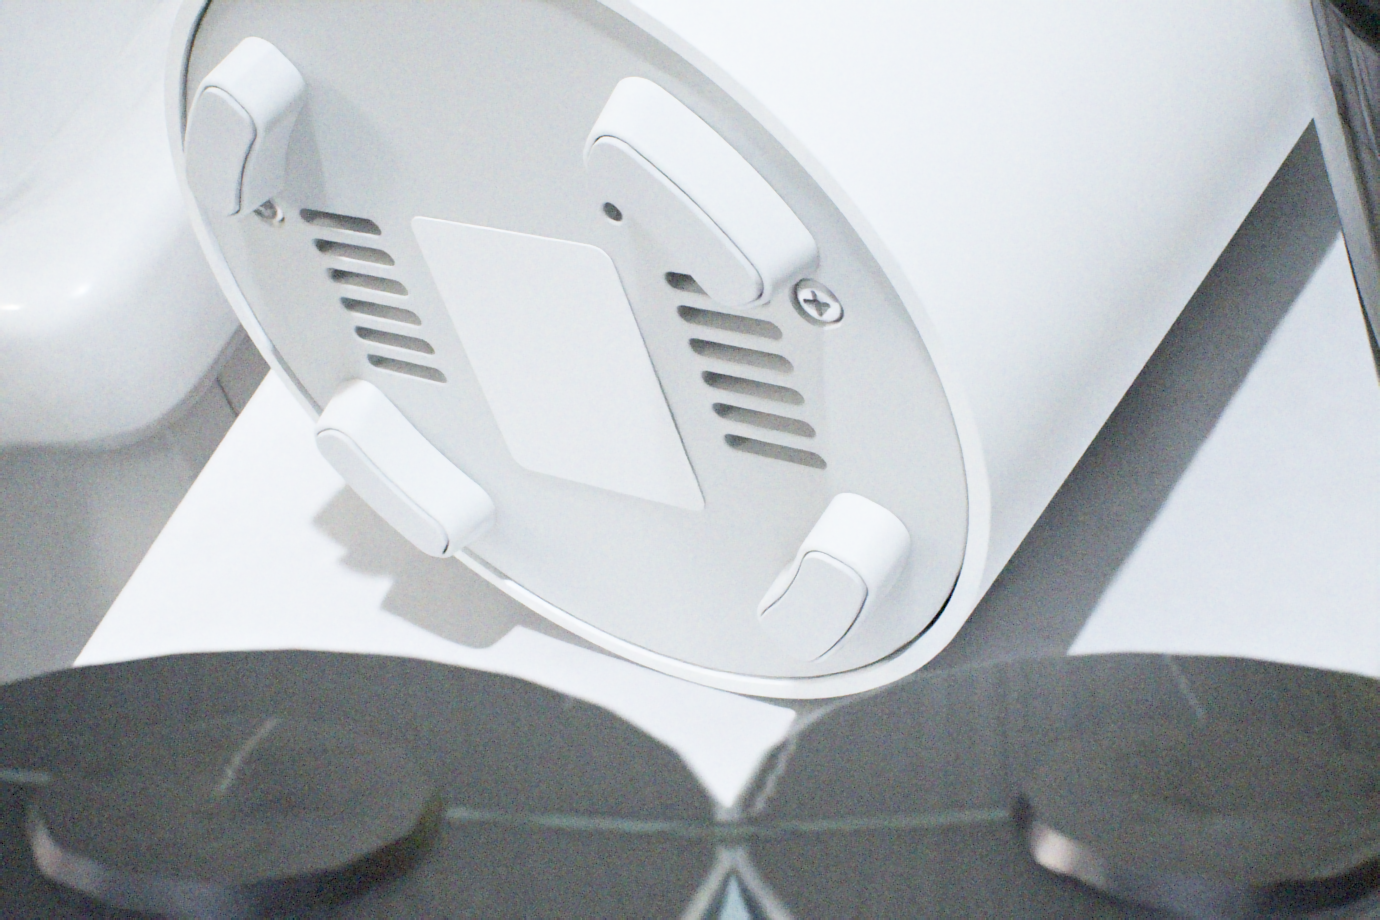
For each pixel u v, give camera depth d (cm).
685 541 25.7
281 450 33.3
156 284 42.1
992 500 22.3
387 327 26.2
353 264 25.7
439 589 30.1
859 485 23.3
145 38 49.7
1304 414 27.9
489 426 26.4
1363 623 25.2
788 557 24.8
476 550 28.4
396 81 23.1
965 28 21.6
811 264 21.3
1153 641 25.9
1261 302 29.6
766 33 20.6
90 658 31.1
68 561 48.9
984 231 21.4
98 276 41.4
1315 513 26.6
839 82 20.7
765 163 20.9
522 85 22.0
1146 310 24.2
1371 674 24.6
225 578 31.5
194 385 43.3
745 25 20.5
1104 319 23.3
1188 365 29.1
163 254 42.3
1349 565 25.9
